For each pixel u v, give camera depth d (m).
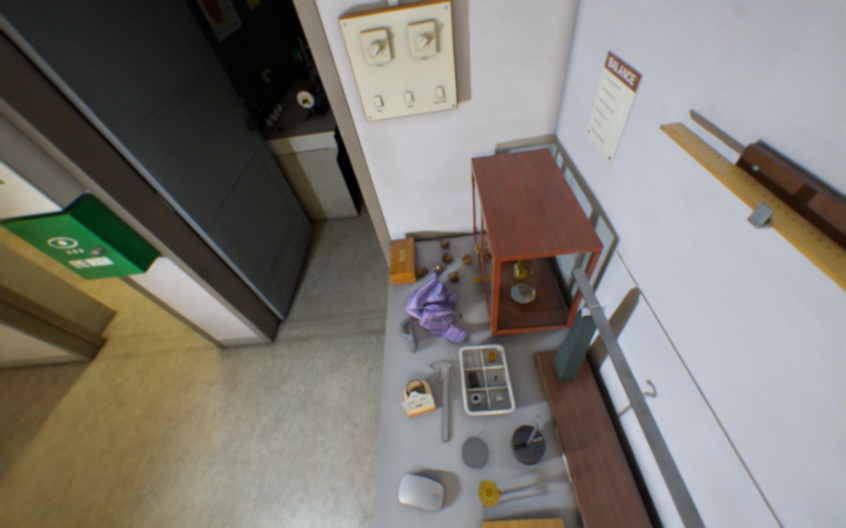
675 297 0.553
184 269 1.468
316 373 1.864
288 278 2.235
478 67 0.878
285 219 2.287
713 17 0.419
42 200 1.013
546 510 0.725
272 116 2.400
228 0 2.195
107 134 1.141
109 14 1.179
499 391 0.909
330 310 2.157
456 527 0.725
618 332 0.767
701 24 0.439
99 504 1.551
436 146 1.052
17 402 1.990
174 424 1.769
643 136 0.590
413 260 1.214
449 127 1.005
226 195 1.699
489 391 0.913
